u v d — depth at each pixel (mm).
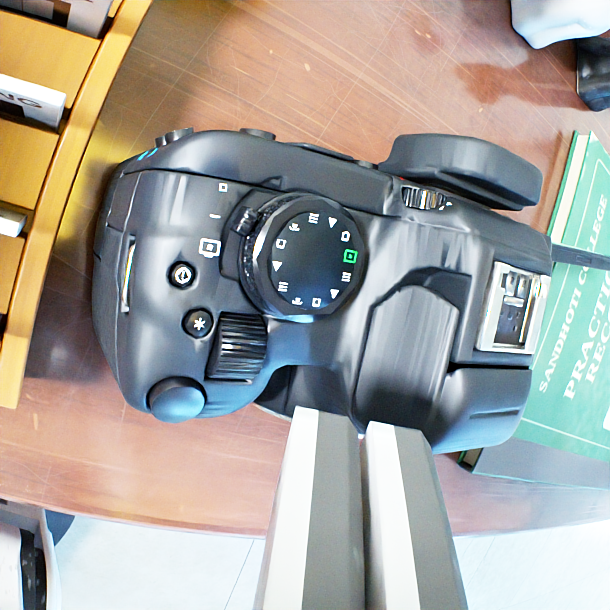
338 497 51
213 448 188
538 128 243
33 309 119
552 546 2320
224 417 188
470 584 1945
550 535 2255
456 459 263
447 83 206
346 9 175
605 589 3433
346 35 177
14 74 102
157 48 145
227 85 161
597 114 274
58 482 160
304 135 179
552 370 272
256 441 197
